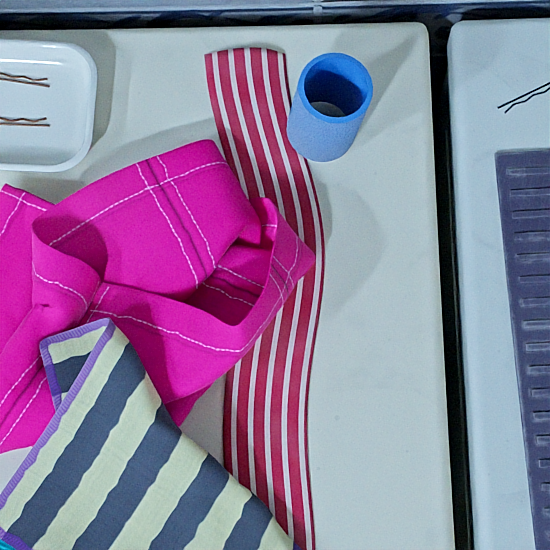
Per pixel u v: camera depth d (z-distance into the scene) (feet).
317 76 2.284
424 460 2.248
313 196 2.371
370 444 2.257
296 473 2.244
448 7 2.500
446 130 2.646
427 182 2.378
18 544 2.204
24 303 2.308
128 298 2.275
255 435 2.260
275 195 2.373
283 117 2.408
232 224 2.270
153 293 2.272
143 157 2.400
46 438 2.199
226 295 2.301
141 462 2.174
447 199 2.631
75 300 2.229
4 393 2.181
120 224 2.294
